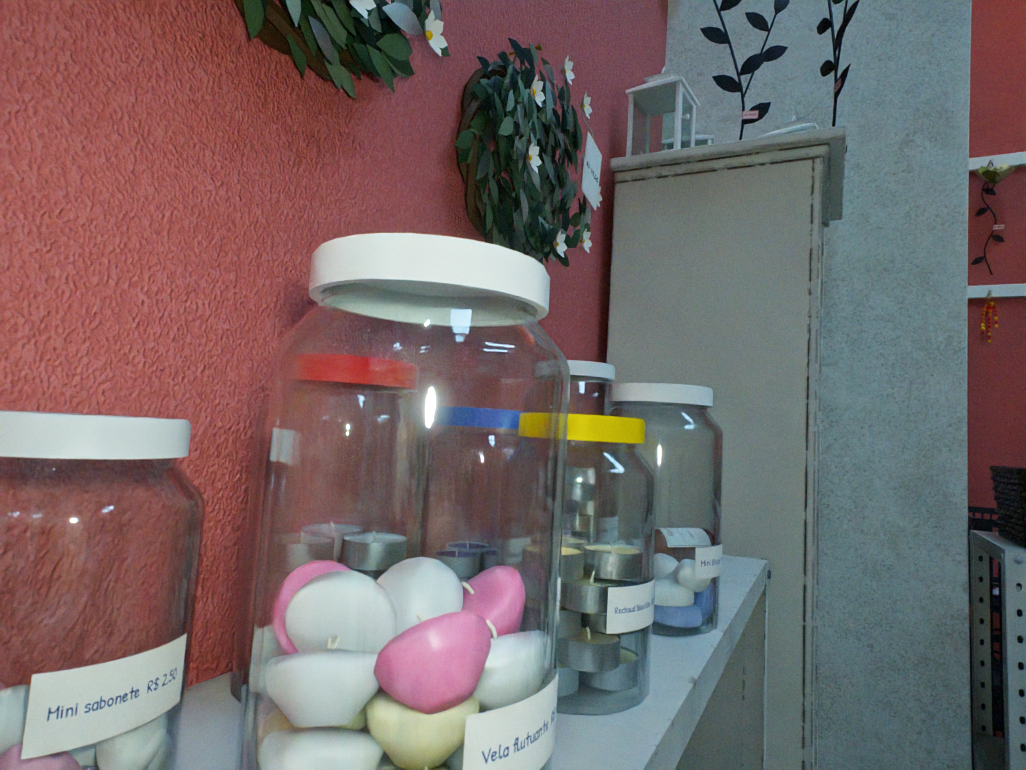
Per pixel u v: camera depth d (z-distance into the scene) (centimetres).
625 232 108.4
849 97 130.1
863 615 120.3
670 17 148.0
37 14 32.4
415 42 60.6
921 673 115.8
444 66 65.1
